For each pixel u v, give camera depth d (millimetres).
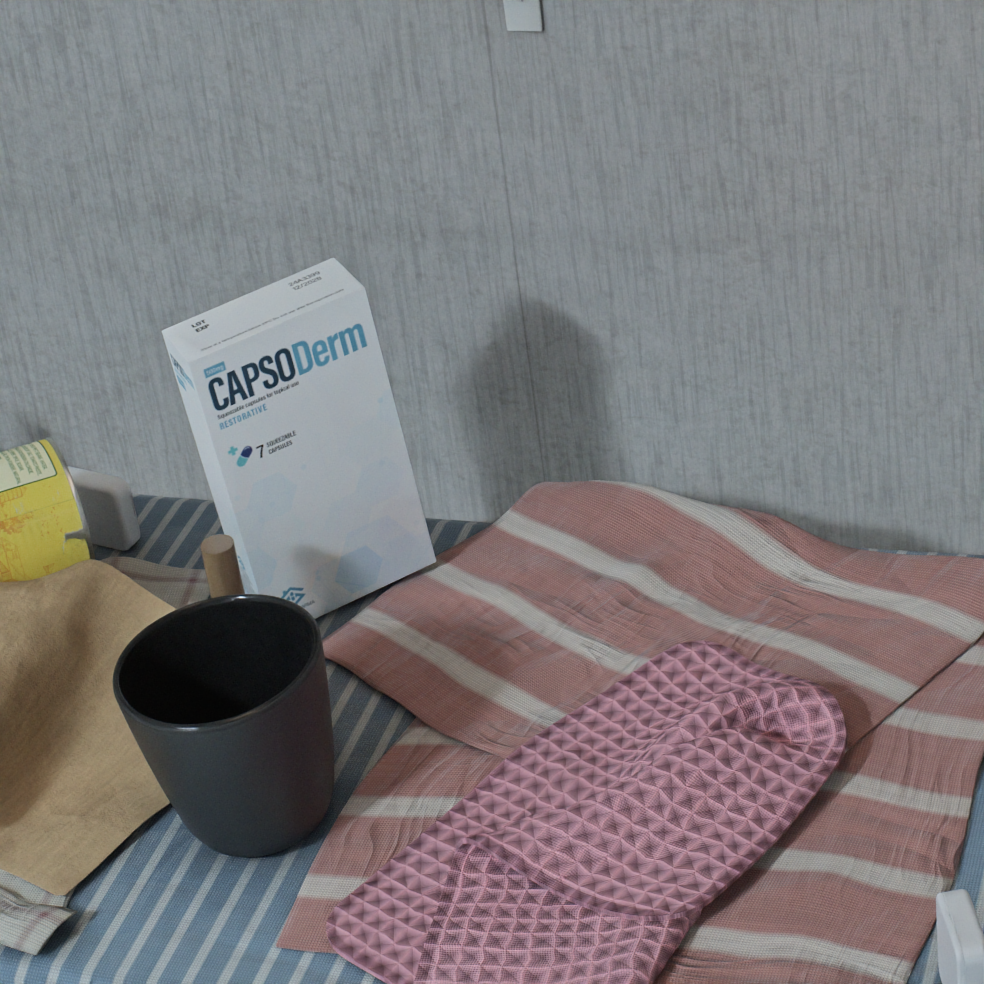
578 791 1014
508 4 1188
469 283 1264
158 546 1213
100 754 1059
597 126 1207
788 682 1041
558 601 1139
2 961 954
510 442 1300
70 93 1277
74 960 951
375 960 934
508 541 1186
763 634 1101
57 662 1058
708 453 1271
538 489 1211
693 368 1252
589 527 1183
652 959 910
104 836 1009
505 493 1315
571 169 1221
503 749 1045
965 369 1213
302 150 1256
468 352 1282
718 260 1222
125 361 1342
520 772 1028
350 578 1146
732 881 948
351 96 1235
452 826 1003
